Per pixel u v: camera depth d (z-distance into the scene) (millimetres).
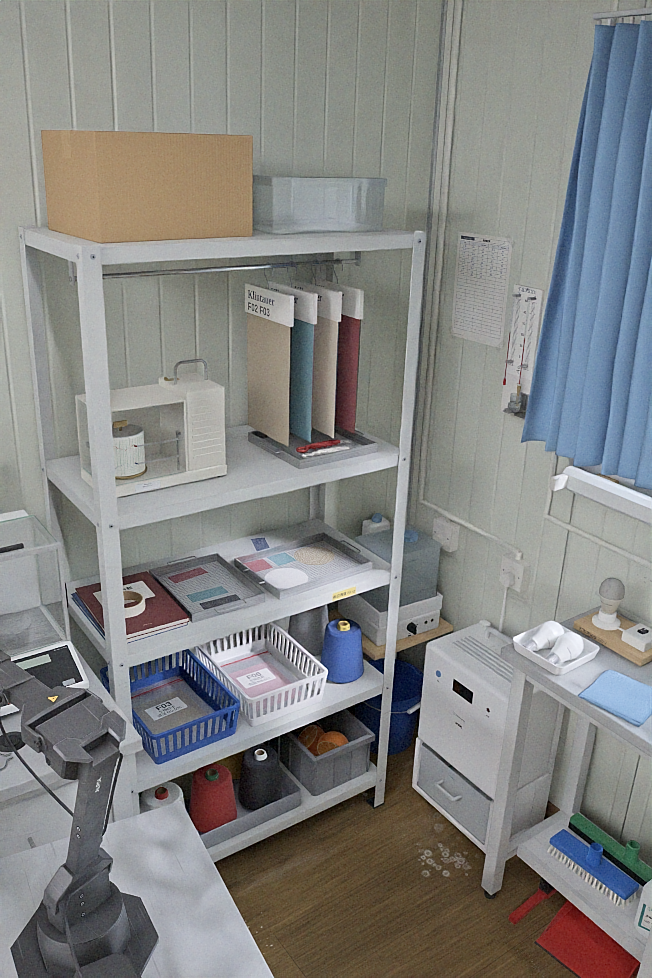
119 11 1795
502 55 2135
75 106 1811
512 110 2145
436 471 2675
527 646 1943
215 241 1665
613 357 1922
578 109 1983
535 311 2201
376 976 2046
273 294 1965
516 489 2401
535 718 2285
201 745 2120
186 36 1896
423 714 2514
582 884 2121
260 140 2087
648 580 2086
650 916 1945
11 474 2005
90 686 1790
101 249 1534
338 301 1992
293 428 2140
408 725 2774
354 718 2560
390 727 2746
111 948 1197
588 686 1850
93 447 1665
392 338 2547
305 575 2231
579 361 1977
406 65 2255
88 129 1843
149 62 1869
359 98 2207
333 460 2071
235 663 2474
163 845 1444
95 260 1530
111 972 1156
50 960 1184
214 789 2245
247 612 2057
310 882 2310
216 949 1258
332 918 2202
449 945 2135
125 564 2270
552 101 2039
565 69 1990
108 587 1776
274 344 2014
